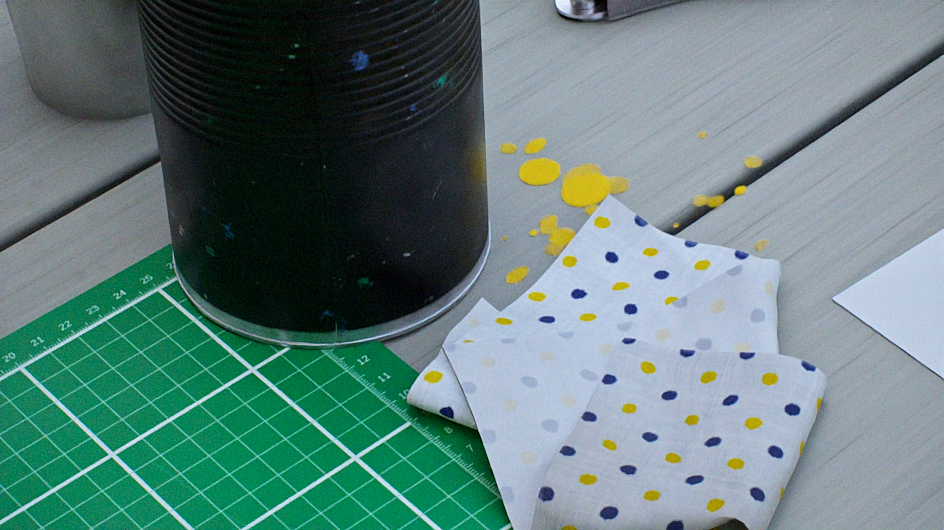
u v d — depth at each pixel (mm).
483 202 727
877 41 812
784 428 662
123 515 668
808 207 750
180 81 667
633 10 831
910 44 809
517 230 752
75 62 793
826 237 739
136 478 678
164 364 713
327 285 696
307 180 672
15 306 742
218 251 701
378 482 670
